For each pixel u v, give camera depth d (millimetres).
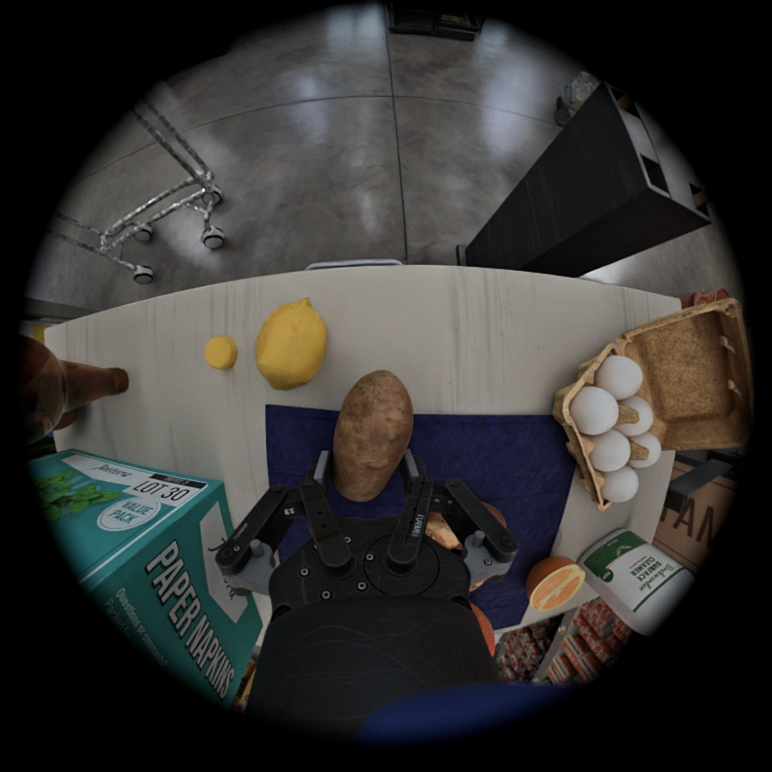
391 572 76
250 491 201
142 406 191
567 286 203
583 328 207
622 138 209
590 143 270
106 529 95
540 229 485
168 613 95
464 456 203
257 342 150
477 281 199
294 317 148
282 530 112
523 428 204
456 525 120
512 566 214
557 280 203
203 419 196
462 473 204
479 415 202
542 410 209
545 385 208
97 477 147
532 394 207
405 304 198
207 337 192
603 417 144
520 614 222
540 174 429
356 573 76
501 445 204
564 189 372
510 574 215
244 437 198
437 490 132
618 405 158
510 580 216
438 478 203
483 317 201
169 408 193
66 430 186
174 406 193
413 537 86
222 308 191
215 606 143
